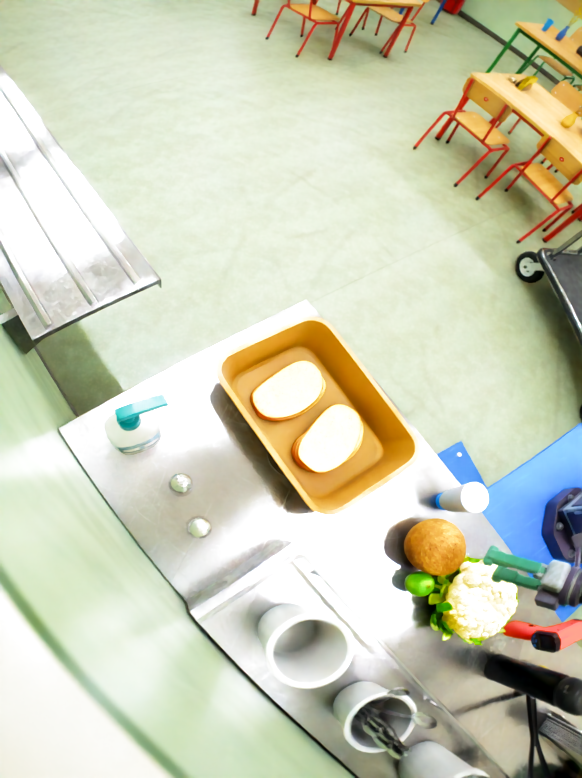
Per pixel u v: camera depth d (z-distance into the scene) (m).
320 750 0.518
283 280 1.924
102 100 2.113
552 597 0.539
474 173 2.610
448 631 0.710
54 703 0.119
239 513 0.742
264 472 0.777
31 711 0.104
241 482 0.761
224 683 0.411
